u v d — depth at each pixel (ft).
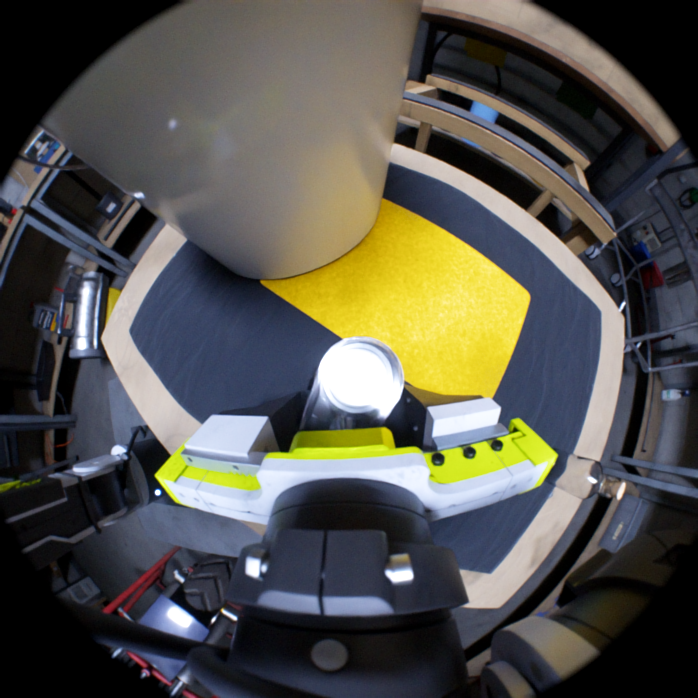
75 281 1.807
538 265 0.640
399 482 0.177
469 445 0.262
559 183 0.658
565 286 0.622
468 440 0.268
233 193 0.250
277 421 0.352
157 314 0.627
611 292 2.615
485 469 0.213
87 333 1.693
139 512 0.659
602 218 0.585
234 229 0.341
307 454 0.195
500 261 0.641
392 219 0.655
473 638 1.339
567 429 0.527
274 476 0.174
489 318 0.591
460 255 0.629
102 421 2.282
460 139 2.084
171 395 0.572
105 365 2.483
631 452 1.937
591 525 1.733
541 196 1.640
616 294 2.610
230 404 0.568
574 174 0.920
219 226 0.321
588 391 0.547
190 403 0.567
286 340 0.600
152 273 0.670
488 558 0.452
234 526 0.686
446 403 0.332
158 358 0.596
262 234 0.381
